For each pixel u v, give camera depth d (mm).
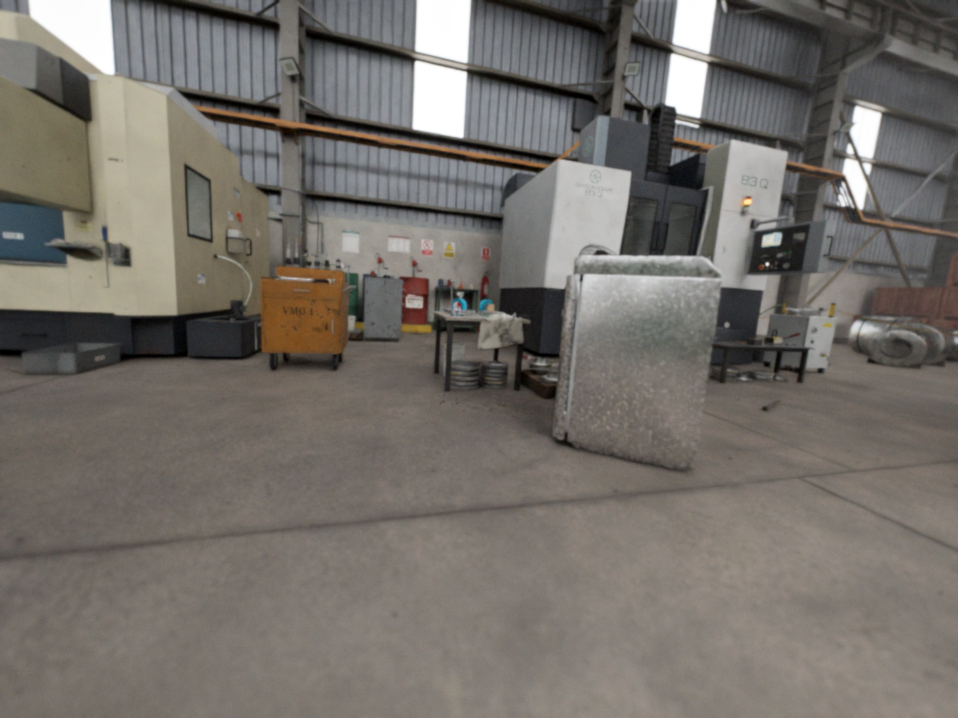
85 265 2802
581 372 1689
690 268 1486
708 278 1467
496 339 2647
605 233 4227
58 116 2411
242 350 3275
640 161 5162
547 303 4235
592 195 4073
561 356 1742
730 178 4328
